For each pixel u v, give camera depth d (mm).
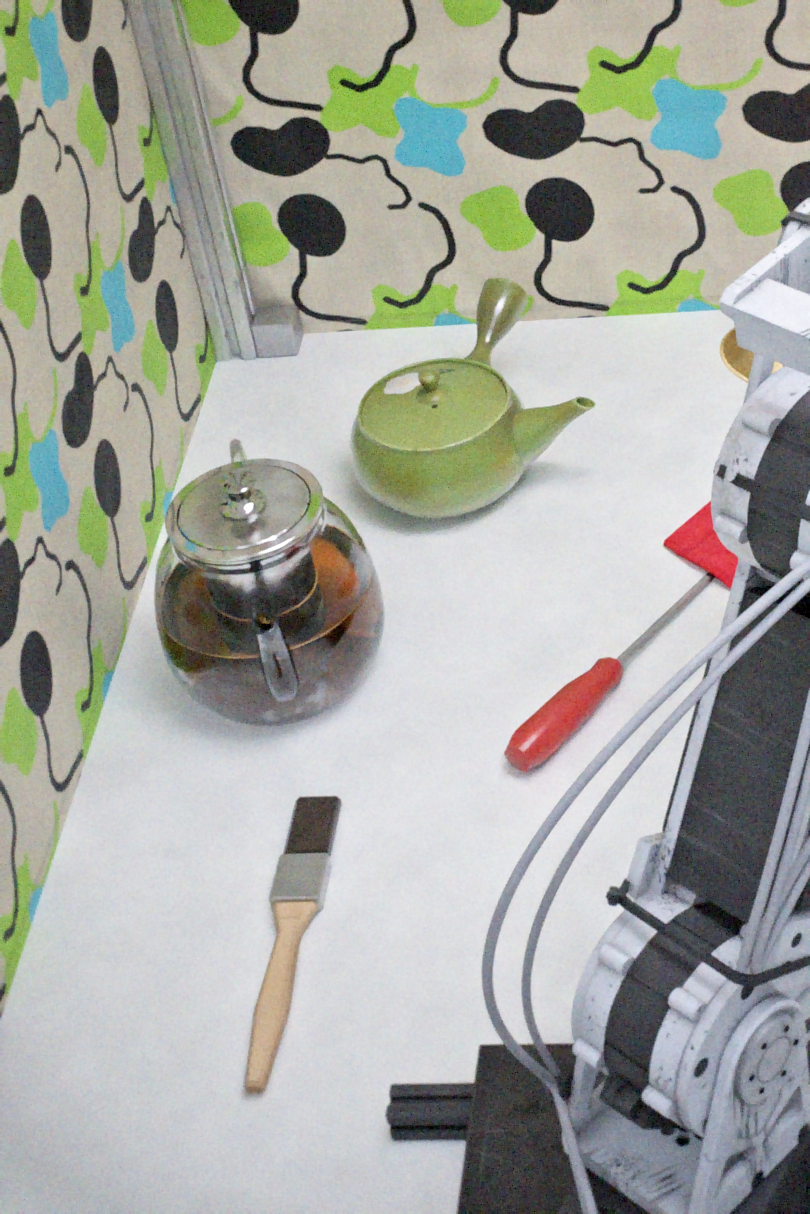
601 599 1480
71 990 1286
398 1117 1170
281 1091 1215
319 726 1423
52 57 1428
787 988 972
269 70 1624
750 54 1586
